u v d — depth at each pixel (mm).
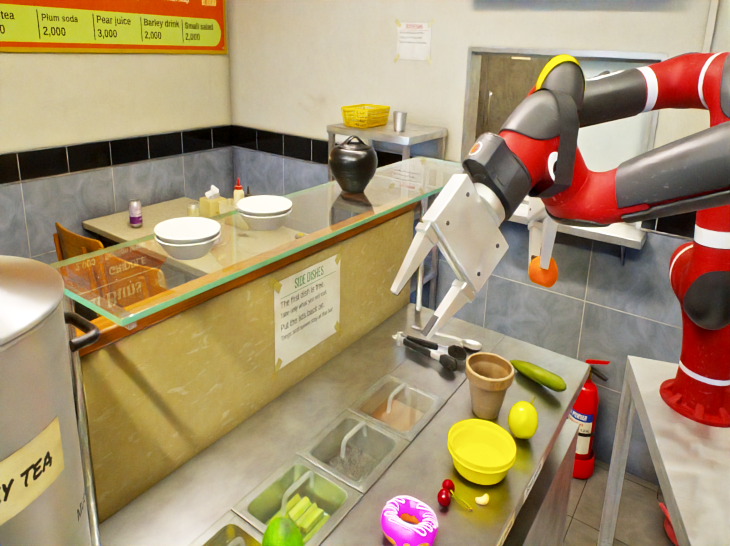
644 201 817
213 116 3684
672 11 2184
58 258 2749
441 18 2765
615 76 1304
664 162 793
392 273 1719
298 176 3537
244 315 1193
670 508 1252
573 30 2412
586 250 2550
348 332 1559
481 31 2656
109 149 3100
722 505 1206
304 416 1264
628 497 2490
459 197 807
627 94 1291
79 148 2957
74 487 563
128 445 995
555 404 1343
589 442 2563
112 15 2985
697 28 2146
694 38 2157
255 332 1231
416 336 1631
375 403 1362
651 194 807
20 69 2662
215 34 3575
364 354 1525
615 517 1895
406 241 1762
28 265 573
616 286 2501
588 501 2458
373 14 2993
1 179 2663
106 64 3014
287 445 1171
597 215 877
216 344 1137
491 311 2900
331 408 1295
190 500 1022
